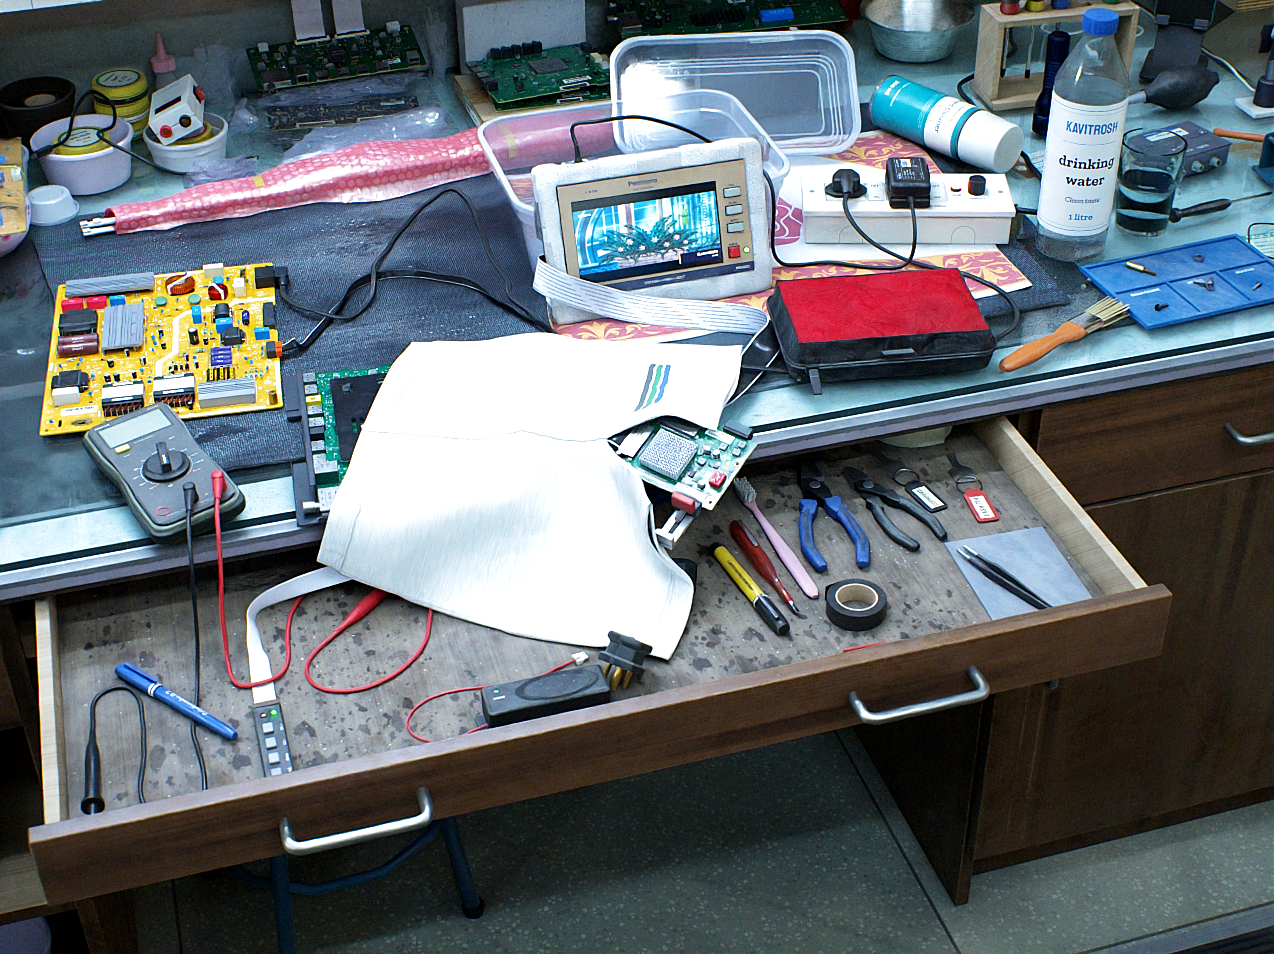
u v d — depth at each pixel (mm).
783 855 2341
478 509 1624
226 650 1566
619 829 2382
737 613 1631
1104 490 1903
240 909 2281
